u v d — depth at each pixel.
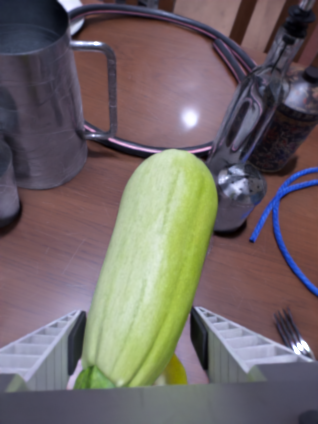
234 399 0.056
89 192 0.454
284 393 0.058
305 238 0.470
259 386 0.060
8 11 0.355
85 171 0.470
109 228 0.433
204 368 0.129
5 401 0.056
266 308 0.412
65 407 0.054
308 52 2.014
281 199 0.497
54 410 0.053
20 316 0.366
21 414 0.052
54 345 0.106
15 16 0.361
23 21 0.368
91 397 0.057
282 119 0.430
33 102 0.333
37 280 0.387
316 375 0.073
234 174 0.391
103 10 0.621
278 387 0.059
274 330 0.400
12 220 0.414
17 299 0.374
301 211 0.492
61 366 0.115
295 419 0.050
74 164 0.442
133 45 0.619
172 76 0.594
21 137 0.364
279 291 0.426
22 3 0.351
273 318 0.407
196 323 0.143
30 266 0.394
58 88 0.340
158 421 0.050
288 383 0.061
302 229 0.477
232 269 0.431
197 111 0.561
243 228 0.463
